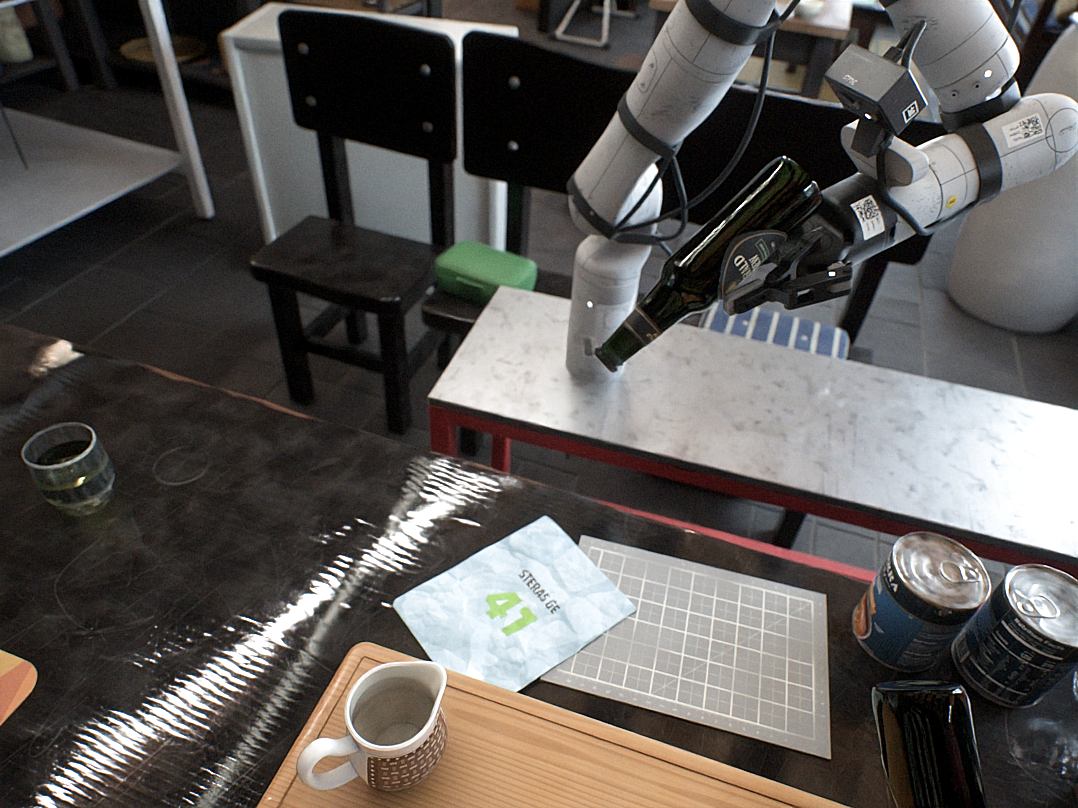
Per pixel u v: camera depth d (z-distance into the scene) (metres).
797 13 2.581
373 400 2.075
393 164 2.214
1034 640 0.652
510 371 1.120
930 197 0.656
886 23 5.711
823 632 0.757
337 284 1.693
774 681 0.712
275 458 0.888
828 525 1.846
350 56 1.633
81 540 0.781
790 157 1.463
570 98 1.532
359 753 0.512
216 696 0.667
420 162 2.202
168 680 0.675
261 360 2.171
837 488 0.984
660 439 1.031
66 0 3.908
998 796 0.649
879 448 1.048
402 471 0.886
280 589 0.754
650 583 0.787
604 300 1.014
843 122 1.392
